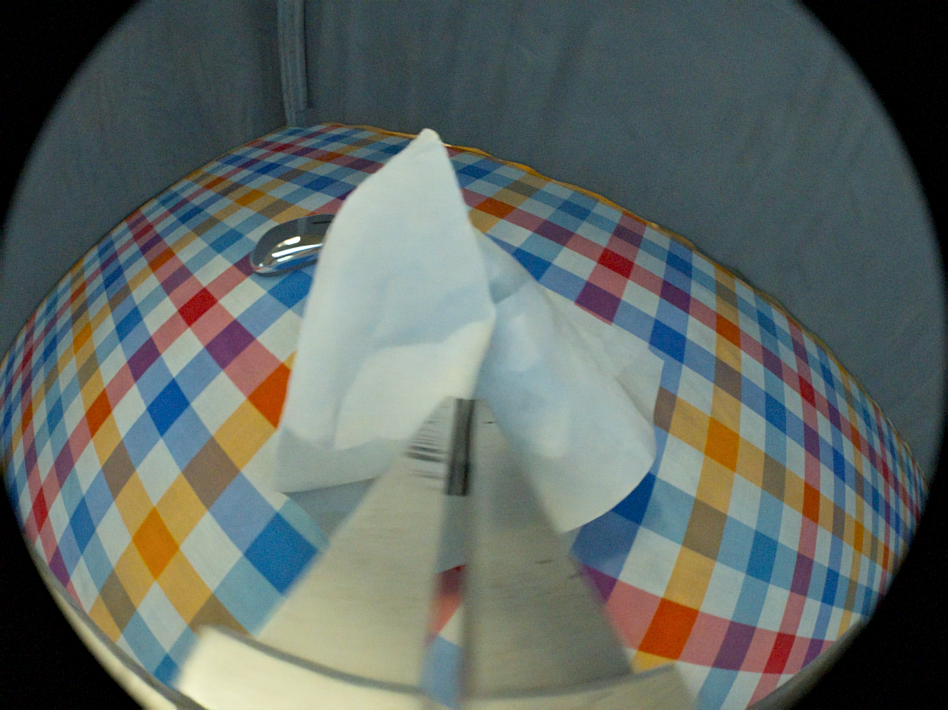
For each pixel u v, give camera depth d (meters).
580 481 0.127
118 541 0.102
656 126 0.293
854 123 0.104
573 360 0.131
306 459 0.098
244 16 0.273
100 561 0.086
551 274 0.284
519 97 0.355
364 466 0.099
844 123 0.117
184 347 0.201
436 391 0.107
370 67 0.420
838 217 0.199
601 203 0.390
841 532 0.135
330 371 0.100
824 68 0.090
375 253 0.103
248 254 0.270
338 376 0.100
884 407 0.227
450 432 0.075
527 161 0.428
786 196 0.241
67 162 0.156
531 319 0.123
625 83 0.275
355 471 0.099
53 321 0.187
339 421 0.100
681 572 0.142
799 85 0.133
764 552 0.142
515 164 2.422
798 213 0.238
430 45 0.347
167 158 0.349
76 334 0.185
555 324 0.130
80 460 0.121
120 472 0.131
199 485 0.146
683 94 0.242
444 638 0.121
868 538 0.119
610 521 0.163
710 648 0.106
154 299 0.227
